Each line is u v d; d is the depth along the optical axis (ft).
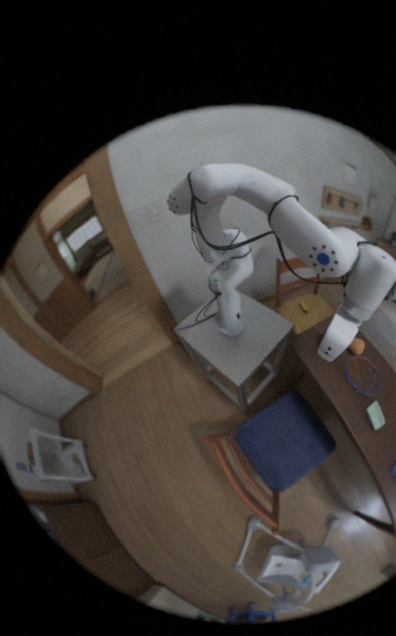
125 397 4.363
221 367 2.168
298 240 0.585
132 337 5.397
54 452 2.389
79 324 6.334
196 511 2.944
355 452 3.402
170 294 3.608
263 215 2.833
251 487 3.265
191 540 2.453
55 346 2.465
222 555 2.216
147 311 5.953
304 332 2.156
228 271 1.527
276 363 3.637
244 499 1.203
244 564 1.976
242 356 2.225
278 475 2.132
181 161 0.994
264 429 2.471
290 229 0.562
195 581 1.404
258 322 2.468
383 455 1.344
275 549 1.770
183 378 4.588
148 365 4.828
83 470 2.715
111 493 2.879
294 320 3.393
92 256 10.803
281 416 2.547
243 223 2.868
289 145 0.937
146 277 2.828
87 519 1.508
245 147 1.000
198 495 3.168
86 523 1.318
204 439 1.425
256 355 2.223
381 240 4.223
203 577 1.588
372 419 1.516
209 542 2.457
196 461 3.587
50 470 1.730
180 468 3.491
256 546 2.389
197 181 0.476
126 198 1.170
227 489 3.255
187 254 2.964
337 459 3.394
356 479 3.036
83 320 6.428
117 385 4.551
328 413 3.969
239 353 2.247
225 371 2.141
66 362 2.904
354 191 2.306
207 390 4.411
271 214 0.593
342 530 2.295
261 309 2.586
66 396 3.416
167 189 1.459
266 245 3.708
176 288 3.566
